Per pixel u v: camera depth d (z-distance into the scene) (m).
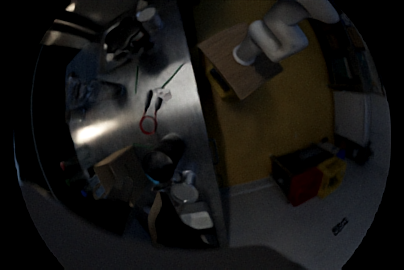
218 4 1.027
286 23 0.181
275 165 1.450
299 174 1.026
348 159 1.103
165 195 0.087
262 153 1.578
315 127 1.454
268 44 0.306
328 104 1.333
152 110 0.513
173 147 0.417
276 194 1.326
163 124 0.529
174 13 0.381
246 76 0.609
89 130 0.543
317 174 0.894
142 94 0.495
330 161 0.932
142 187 0.539
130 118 0.523
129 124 0.531
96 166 0.409
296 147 1.547
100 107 0.508
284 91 1.350
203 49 0.575
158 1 0.346
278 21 0.190
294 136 1.504
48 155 0.658
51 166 0.684
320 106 1.358
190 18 0.659
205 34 1.194
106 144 0.562
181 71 0.469
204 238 0.574
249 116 1.457
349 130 0.990
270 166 1.629
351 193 0.590
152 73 0.470
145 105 0.490
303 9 0.091
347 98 0.902
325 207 0.755
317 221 0.676
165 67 0.464
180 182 0.467
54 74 0.644
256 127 1.489
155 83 0.482
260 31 0.287
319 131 1.467
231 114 1.457
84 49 0.397
